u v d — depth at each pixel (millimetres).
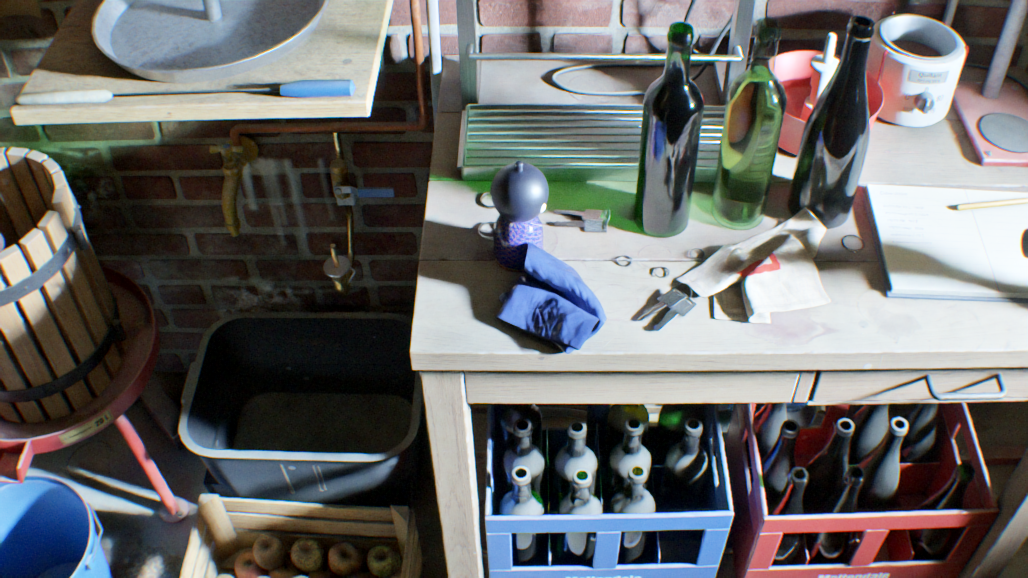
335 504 1980
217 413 2042
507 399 1341
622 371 1297
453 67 1631
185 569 1753
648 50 1673
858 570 1721
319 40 1344
